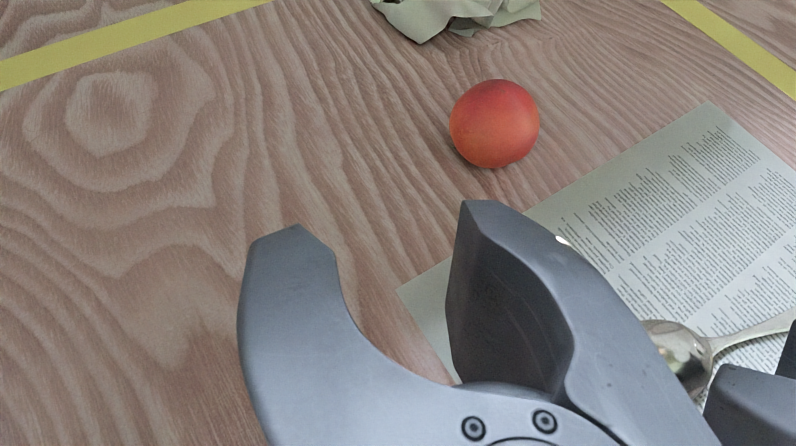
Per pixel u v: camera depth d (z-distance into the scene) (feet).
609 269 0.803
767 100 1.061
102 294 0.731
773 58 1.144
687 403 0.244
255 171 0.872
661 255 0.824
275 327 0.285
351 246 0.801
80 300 0.724
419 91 1.007
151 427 0.635
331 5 1.149
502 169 0.907
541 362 0.336
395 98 0.992
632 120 0.999
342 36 1.089
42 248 0.766
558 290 0.316
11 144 0.875
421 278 0.775
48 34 1.043
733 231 0.860
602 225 0.850
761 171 0.942
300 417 0.230
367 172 0.885
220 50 1.042
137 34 1.056
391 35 1.100
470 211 0.436
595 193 0.888
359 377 0.251
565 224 0.847
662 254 0.825
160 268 0.760
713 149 0.966
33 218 0.794
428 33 1.042
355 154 0.906
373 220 0.831
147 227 0.798
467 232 0.449
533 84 1.039
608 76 1.069
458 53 1.080
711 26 1.198
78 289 0.733
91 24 1.068
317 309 0.298
